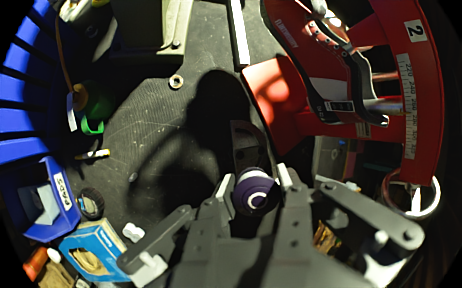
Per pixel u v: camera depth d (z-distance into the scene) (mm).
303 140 445
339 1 1877
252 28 336
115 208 247
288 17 144
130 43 176
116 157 246
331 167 1825
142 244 52
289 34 157
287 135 399
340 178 2003
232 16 293
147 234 60
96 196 210
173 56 235
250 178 94
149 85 260
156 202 289
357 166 2309
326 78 163
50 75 96
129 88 243
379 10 50
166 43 213
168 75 274
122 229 253
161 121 281
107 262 174
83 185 208
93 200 199
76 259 142
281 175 93
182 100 293
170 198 302
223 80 324
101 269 198
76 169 198
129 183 261
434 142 54
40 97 83
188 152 310
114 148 242
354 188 742
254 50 346
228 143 345
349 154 2061
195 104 305
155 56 222
